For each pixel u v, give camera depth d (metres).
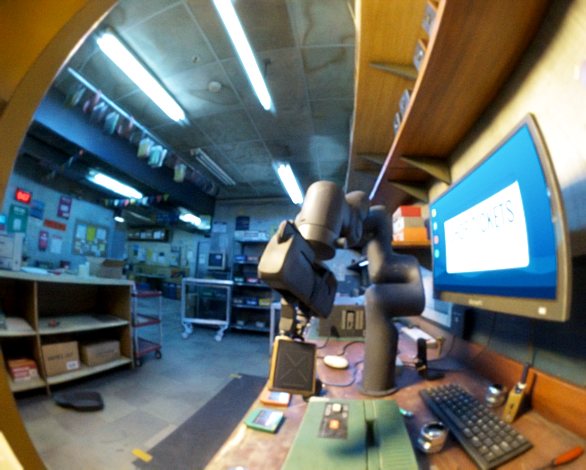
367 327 0.579
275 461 0.265
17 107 0.067
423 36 0.647
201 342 3.008
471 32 0.261
